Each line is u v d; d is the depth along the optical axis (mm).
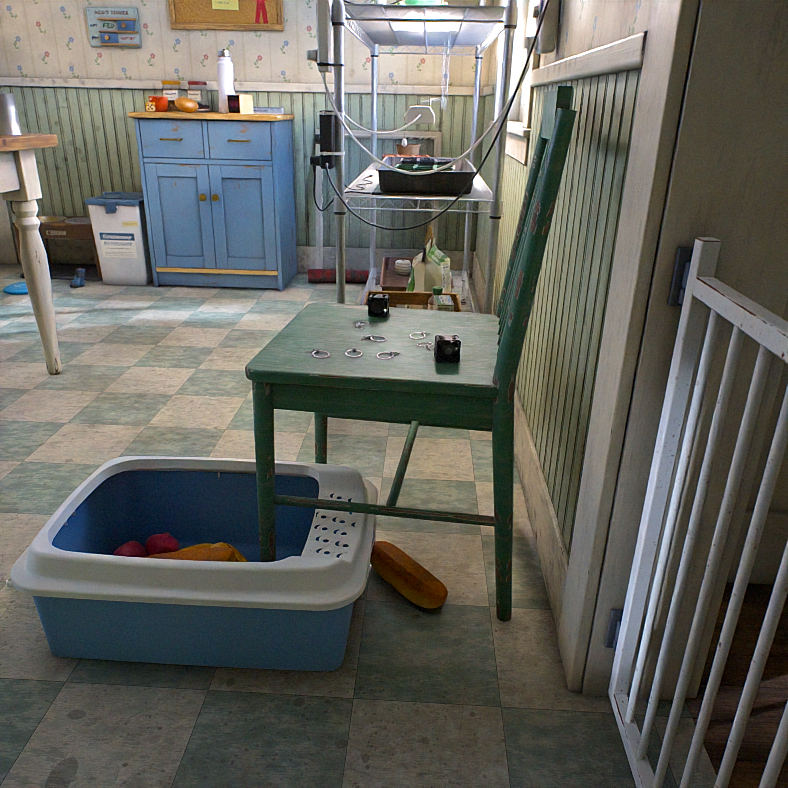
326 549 1122
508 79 1722
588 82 1153
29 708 1030
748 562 635
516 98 2697
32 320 2823
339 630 1076
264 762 954
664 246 796
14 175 1982
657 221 791
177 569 1028
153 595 1022
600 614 1009
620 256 886
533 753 976
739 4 697
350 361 1138
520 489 1650
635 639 968
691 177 765
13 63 3383
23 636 1168
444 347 1131
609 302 930
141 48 3325
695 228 786
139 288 3336
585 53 1121
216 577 1028
